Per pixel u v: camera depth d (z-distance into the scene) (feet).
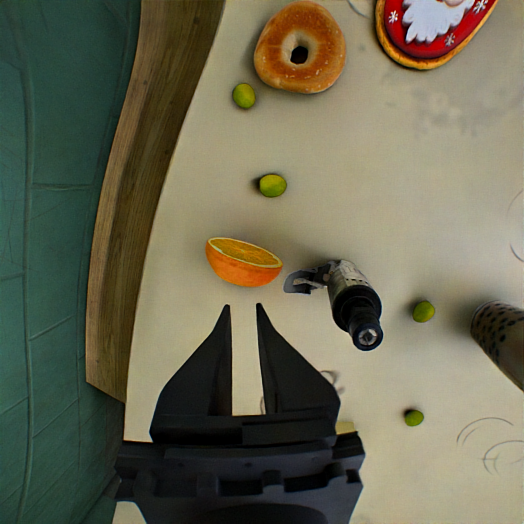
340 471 0.233
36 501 2.853
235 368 1.133
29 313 1.866
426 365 1.015
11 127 1.324
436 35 0.667
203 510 0.239
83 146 1.826
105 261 2.184
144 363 1.204
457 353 0.982
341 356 1.052
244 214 0.955
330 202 0.904
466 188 0.813
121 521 1.745
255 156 0.895
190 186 0.953
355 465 0.252
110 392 2.636
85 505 4.201
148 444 0.255
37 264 1.808
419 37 0.669
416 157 0.816
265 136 0.872
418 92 0.752
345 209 0.903
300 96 0.816
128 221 2.054
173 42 1.623
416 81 0.743
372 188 0.871
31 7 1.294
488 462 1.115
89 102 1.694
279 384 0.320
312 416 0.272
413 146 0.807
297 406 0.287
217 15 1.540
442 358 0.997
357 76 0.768
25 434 2.245
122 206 2.026
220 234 0.986
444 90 0.738
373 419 1.121
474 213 0.831
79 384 2.914
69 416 2.846
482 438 1.081
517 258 0.845
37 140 1.460
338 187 0.887
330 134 0.841
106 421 3.981
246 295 1.036
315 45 0.685
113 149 1.906
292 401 0.294
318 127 0.840
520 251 0.837
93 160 2.006
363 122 0.812
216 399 0.315
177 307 1.092
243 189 0.932
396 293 0.955
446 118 0.761
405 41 0.685
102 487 4.658
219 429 0.261
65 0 1.398
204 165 0.925
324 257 0.958
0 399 1.868
